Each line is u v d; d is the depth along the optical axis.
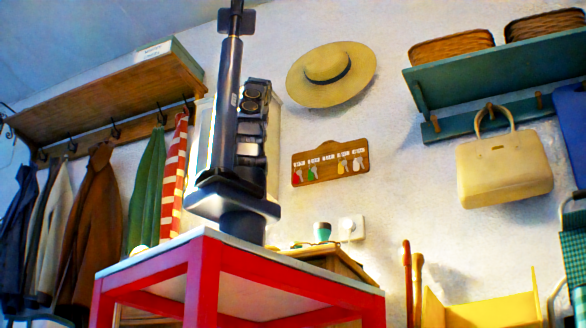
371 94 2.075
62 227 2.399
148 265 0.928
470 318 1.483
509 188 1.537
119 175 2.477
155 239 2.097
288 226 1.952
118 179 2.467
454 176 1.762
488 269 1.561
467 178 1.610
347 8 2.360
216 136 1.139
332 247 1.367
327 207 1.920
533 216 1.574
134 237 2.152
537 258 1.506
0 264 2.298
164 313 1.134
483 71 1.718
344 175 1.929
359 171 1.908
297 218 1.952
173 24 2.774
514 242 1.564
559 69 1.684
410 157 1.872
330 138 2.059
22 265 2.378
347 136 2.029
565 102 1.619
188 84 2.361
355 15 2.317
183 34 2.790
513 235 1.576
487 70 1.713
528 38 1.625
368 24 2.258
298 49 2.363
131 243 2.132
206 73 2.550
